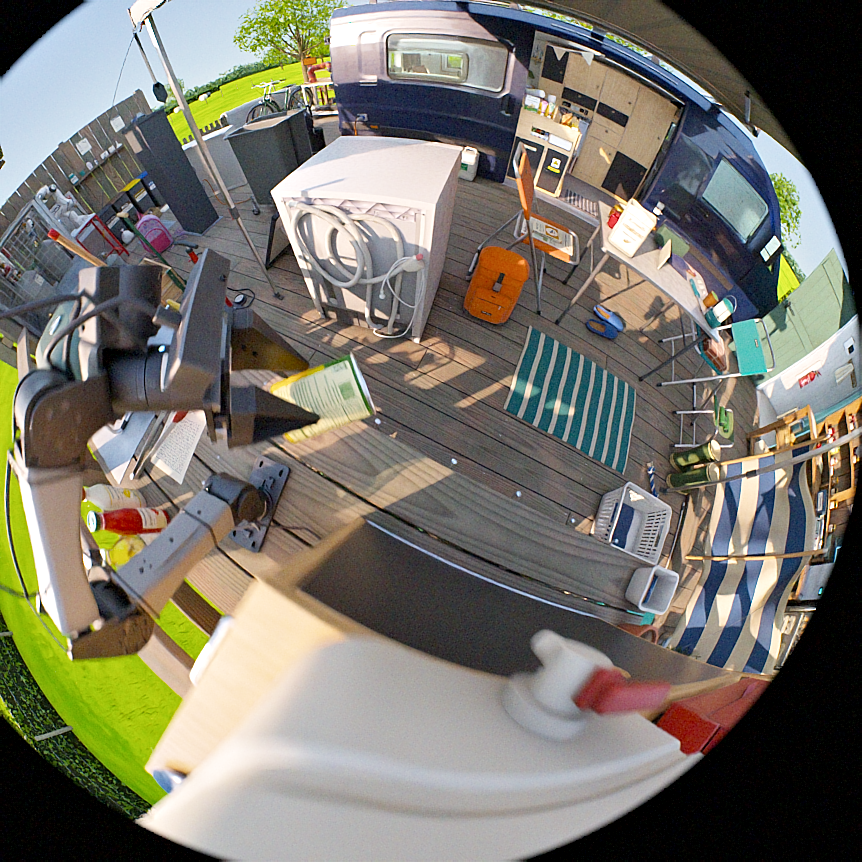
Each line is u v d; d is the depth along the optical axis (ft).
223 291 0.570
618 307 5.060
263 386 1.909
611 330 4.586
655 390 4.254
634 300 5.129
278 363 0.949
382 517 1.555
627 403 4.229
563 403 4.375
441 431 4.403
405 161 2.702
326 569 0.522
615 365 4.547
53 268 3.281
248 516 1.272
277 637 0.301
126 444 1.824
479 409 4.482
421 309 3.992
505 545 1.426
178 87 1.309
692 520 2.818
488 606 0.759
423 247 2.891
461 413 4.483
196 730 0.194
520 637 0.512
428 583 0.789
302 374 0.987
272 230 4.506
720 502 2.308
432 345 4.958
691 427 3.817
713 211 2.554
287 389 0.944
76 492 0.391
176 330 0.475
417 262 2.956
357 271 3.350
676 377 4.290
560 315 4.747
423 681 0.196
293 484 1.657
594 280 5.378
